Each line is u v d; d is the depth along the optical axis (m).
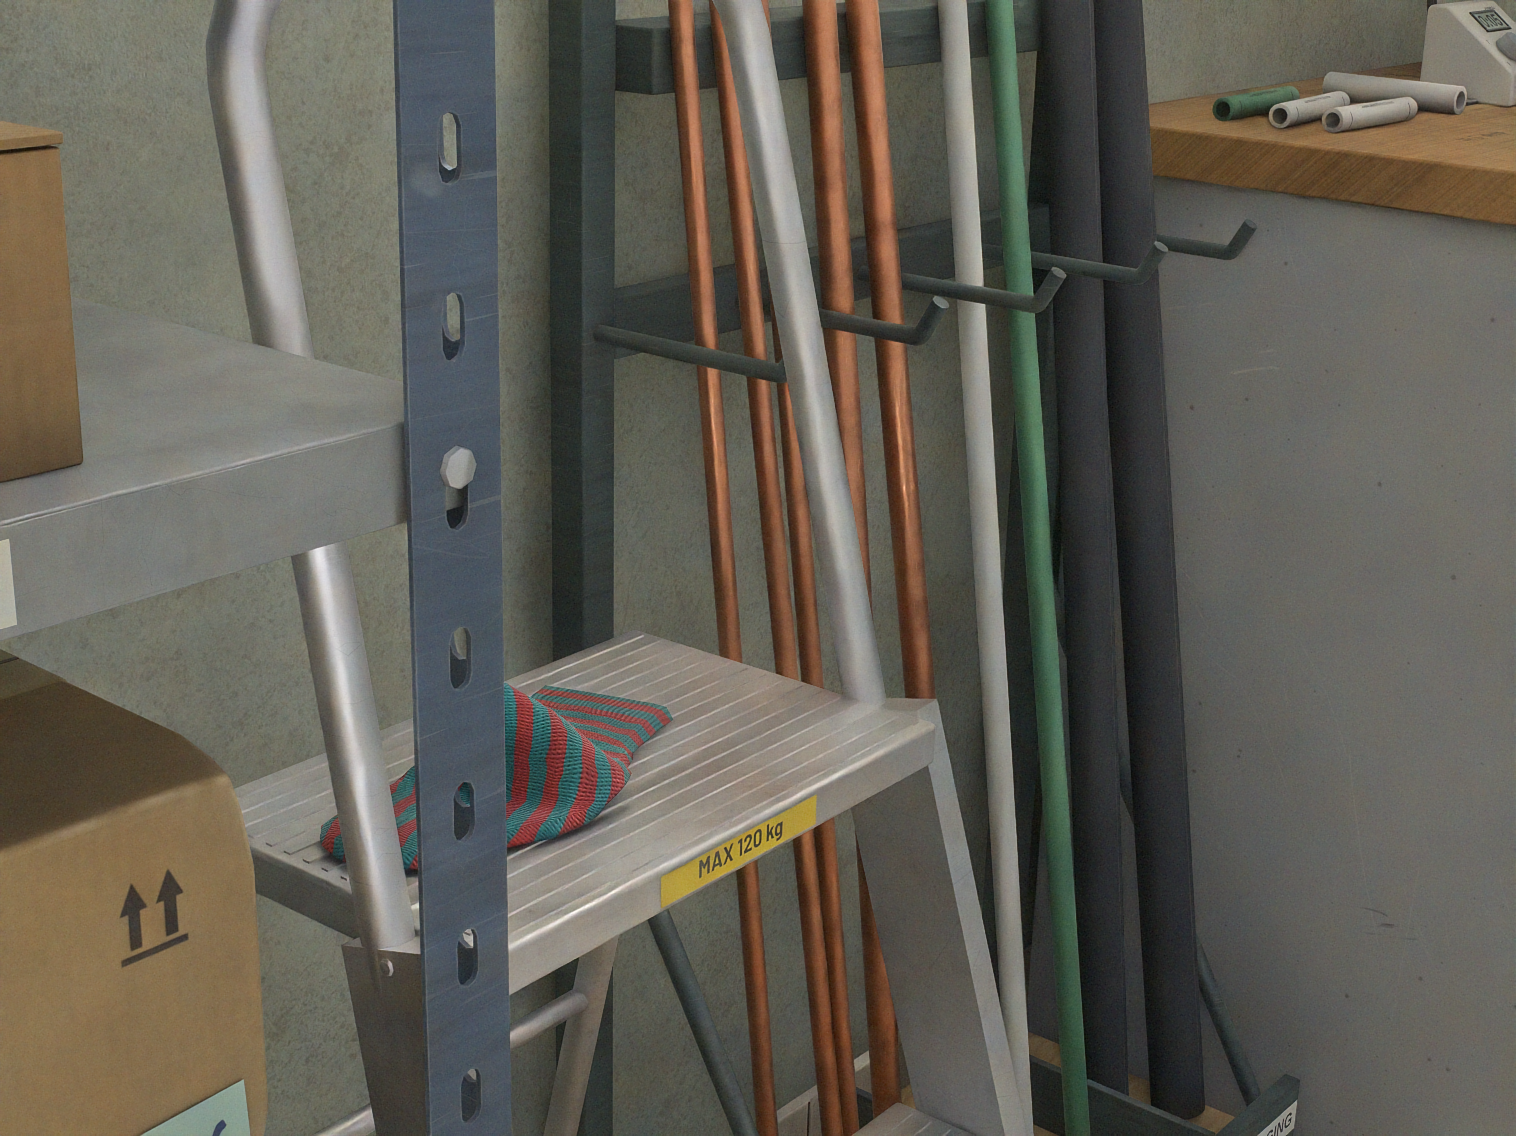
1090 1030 1.816
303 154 1.235
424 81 0.587
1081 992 1.817
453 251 0.609
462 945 0.708
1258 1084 1.958
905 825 1.118
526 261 1.391
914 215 1.705
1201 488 1.851
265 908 1.344
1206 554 1.863
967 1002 1.127
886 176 1.466
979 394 1.584
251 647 1.289
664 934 1.472
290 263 0.829
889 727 1.078
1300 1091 1.931
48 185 0.541
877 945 1.569
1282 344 1.771
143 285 1.173
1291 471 1.793
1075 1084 1.754
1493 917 1.770
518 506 1.437
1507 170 1.607
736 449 1.600
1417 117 1.888
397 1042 0.871
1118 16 1.644
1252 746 1.879
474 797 0.667
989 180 1.774
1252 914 1.920
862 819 1.136
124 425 0.604
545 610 1.480
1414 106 1.854
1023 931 2.007
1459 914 1.789
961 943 1.118
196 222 1.190
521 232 1.382
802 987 1.834
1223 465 1.832
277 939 1.358
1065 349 1.674
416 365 0.608
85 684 1.203
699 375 1.373
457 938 0.675
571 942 0.890
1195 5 1.965
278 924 1.356
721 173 1.517
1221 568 1.857
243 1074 0.661
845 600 1.100
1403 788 1.795
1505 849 1.749
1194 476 1.853
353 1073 1.438
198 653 1.259
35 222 0.540
